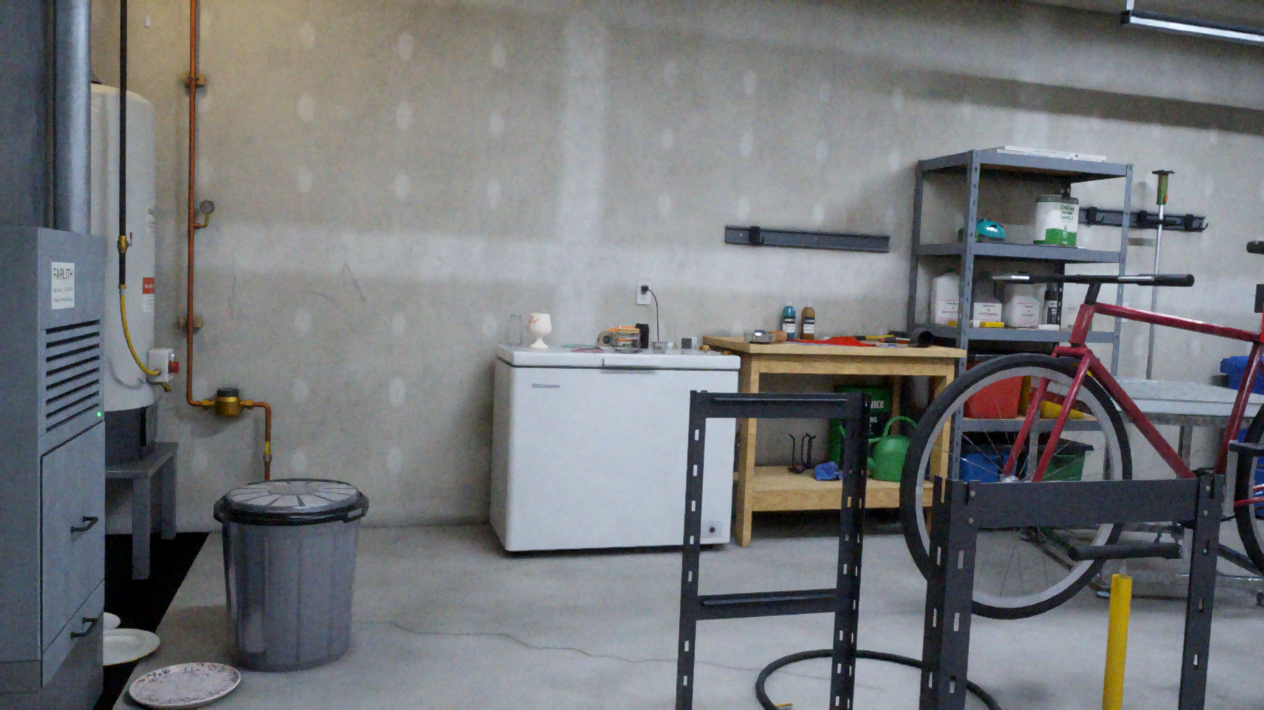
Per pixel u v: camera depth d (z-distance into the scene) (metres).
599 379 3.897
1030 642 3.185
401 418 4.288
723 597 2.049
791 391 4.809
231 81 3.986
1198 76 5.348
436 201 4.255
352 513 2.748
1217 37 4.427
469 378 4.358
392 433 4.282
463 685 2.661
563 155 4.395
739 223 4.661
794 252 4.753
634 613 3.303
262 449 4.135
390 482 4.297
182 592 3.322
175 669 2.649
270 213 4.069
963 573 1.136
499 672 2.760
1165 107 5.303
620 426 3.938
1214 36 4.413
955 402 2.355
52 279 2.022
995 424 4.588
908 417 4.910
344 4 4.084
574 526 3.917
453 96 4.239
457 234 4.292
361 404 4.235
